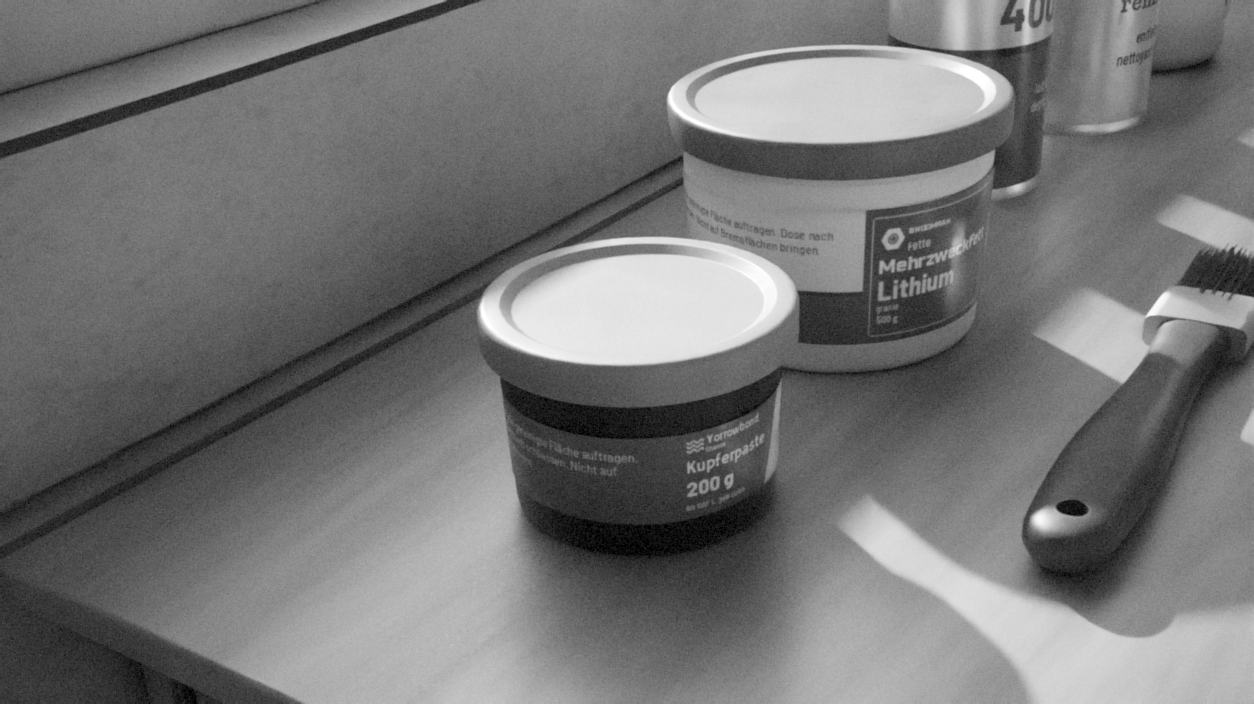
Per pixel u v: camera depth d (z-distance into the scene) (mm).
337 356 527
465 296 574
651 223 618
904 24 607
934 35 597
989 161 482
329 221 507
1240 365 485
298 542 416
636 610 381
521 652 368
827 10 757
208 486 446
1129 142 678
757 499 410
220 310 477
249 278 483
